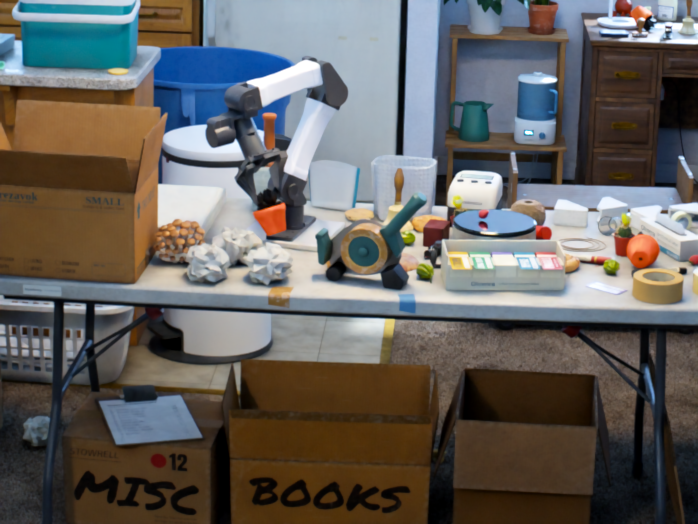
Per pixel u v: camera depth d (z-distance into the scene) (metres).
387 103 6.970
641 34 7.166
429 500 4.650
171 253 4.200
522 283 4.136
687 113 7.719
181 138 5.539
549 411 4.649
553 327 5.996
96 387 4.791
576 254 4.359
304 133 4.435
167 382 5.365
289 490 4.411
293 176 4.416
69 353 5.344
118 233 4.037
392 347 5.756
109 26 5.462
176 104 5.939
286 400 4.682
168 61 6.459
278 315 5.997
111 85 5.373
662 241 4.452
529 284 4.139
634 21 7.410
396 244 4.106
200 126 5.698
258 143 4.305
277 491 4.411
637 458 4.829
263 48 6.933
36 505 4.489
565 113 7.777
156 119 4.285
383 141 6.998
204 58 6.507
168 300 4.049
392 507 4.427
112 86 5.373
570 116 7.779
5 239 4.051
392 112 6.977
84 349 4.594
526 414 4.654
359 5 6.900
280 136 5.719
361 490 4.415
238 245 4.199
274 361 4.672
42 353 5.260
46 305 5.201
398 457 4.398
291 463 4.397
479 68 7.742
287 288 4.083
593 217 4.736
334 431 4.366
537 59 7.733
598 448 5.026
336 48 6.931
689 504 4.679
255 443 4.374
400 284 4.104
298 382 4.679
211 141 4.286
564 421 4.652
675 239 4.395
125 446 4.343
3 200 4.034
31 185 4.020
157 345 5.636
